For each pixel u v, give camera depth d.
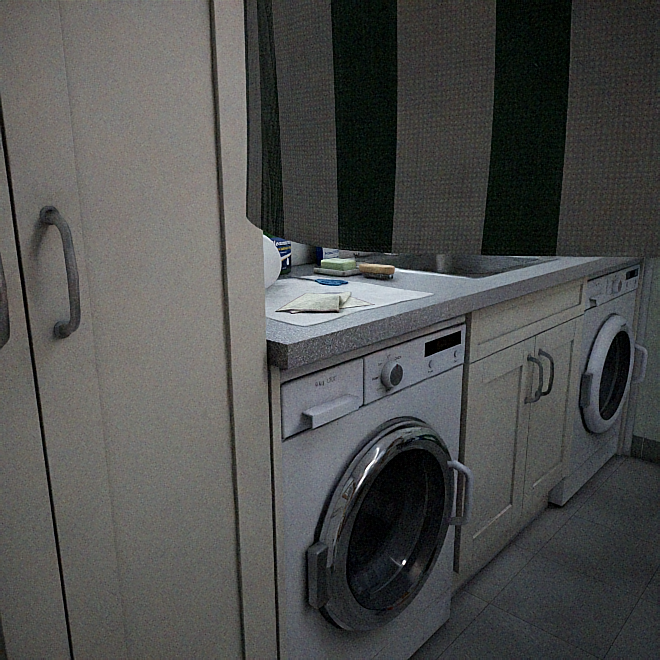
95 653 0.780
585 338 2.028
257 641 1.012
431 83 0.148
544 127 0.135
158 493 0.823
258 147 0.201
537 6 0.132
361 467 1.123
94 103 0.675
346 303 1.188
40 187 0.638
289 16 0.163
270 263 1.328
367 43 0.151
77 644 0.758
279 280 1.481
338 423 1.101
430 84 0.148
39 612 0.713
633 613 1.623
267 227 0.202
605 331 2.095
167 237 0.771
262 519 0.974
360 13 0.150
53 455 0.696
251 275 0.875
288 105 0.173
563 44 0.130
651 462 2.491
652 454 2.482
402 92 0.151
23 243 0.635
